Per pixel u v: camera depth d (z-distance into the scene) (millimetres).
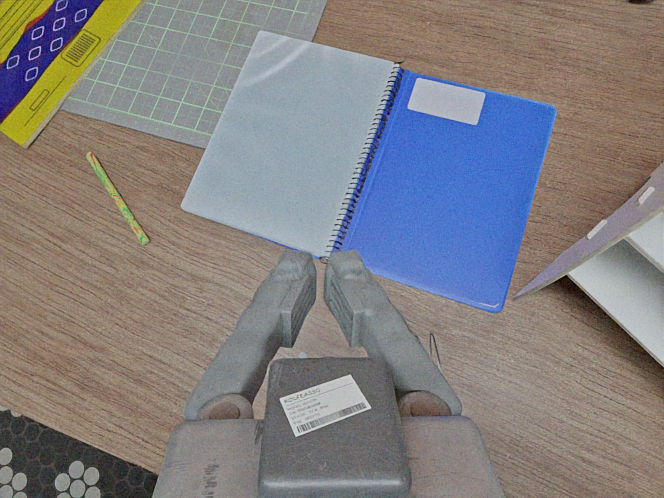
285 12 441
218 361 158
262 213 384
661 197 228
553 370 336
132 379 374
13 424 1161
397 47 419
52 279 405
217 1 454
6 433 1158
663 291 290
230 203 389
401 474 87
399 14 427
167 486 104
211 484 105
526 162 375
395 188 383
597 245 253
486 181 375
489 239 363
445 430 120
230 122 409
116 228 409
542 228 362
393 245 371
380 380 107
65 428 371
